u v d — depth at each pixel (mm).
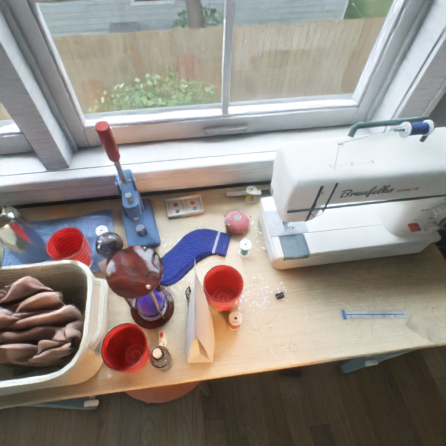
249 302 700
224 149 827
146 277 514
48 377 473
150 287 503
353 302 699
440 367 1300
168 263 747
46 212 847
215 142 843
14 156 813
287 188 559
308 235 712
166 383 607
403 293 711
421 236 710
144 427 1179
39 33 591
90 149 828
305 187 532
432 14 628
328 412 1206
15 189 772
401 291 714
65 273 613
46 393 594
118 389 599
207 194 884
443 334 658
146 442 1152
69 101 715
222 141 846
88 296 548
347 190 547
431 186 571
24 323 521
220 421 1190
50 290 575
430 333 655
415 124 543
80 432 1170
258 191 874
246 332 661
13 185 761
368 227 724
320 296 707
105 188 840
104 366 622
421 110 757
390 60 732
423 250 777
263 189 894
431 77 681
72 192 836
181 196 879
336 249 690
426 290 715
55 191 824
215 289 706
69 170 784
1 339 514
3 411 1211
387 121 579
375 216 743
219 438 1159
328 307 692
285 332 661
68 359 558
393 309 689
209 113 810
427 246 783
